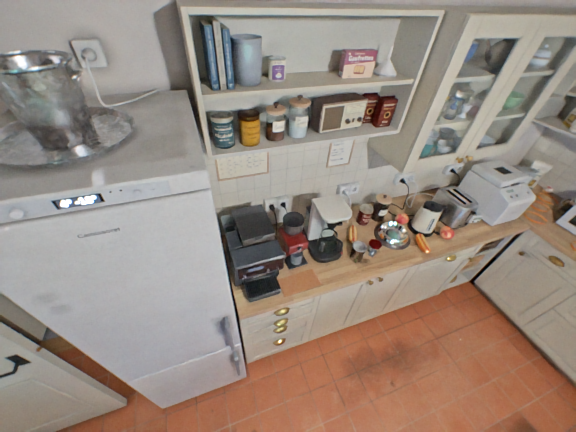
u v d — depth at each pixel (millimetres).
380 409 1838
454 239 1825
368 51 1102
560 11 1226
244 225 1347
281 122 1137
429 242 1794
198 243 814
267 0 997
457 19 989
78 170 634
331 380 1958
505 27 1028
